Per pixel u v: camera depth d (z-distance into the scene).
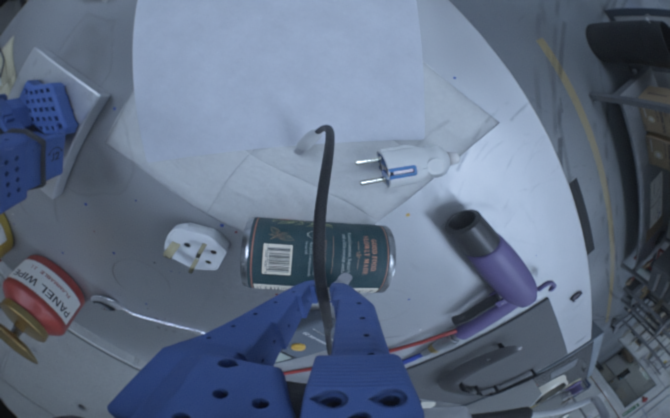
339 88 0.196
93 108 0.157
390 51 0.185
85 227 0.220
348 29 0.173
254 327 0.080
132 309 0.279
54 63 0.123
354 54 0.184
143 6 0.133
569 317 0.431
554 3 0.821
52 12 0.096
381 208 0.249
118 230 0.227
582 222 1.504
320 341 0.295
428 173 0.204
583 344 0.606
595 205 1.467
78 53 0.139
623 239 1.729
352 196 0.240
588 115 1.155
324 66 0.186
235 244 0.250
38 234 0.213
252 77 0.184
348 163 0.226
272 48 0.175
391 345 0.360
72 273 0.244
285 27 0.167
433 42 0.184
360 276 0.198
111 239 0.231
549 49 0.965
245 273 0.186
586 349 0.626
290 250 0.191
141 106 0.179
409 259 0.281
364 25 0.173
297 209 0.240
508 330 0.386
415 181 0.208
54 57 0.125
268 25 0.164
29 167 0.105
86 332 0.329
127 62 0.158
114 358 0.335
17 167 0.093
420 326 0.344
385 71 0.193
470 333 0.329
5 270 0.241
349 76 0.192
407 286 0.300
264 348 0.076
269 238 0.192
